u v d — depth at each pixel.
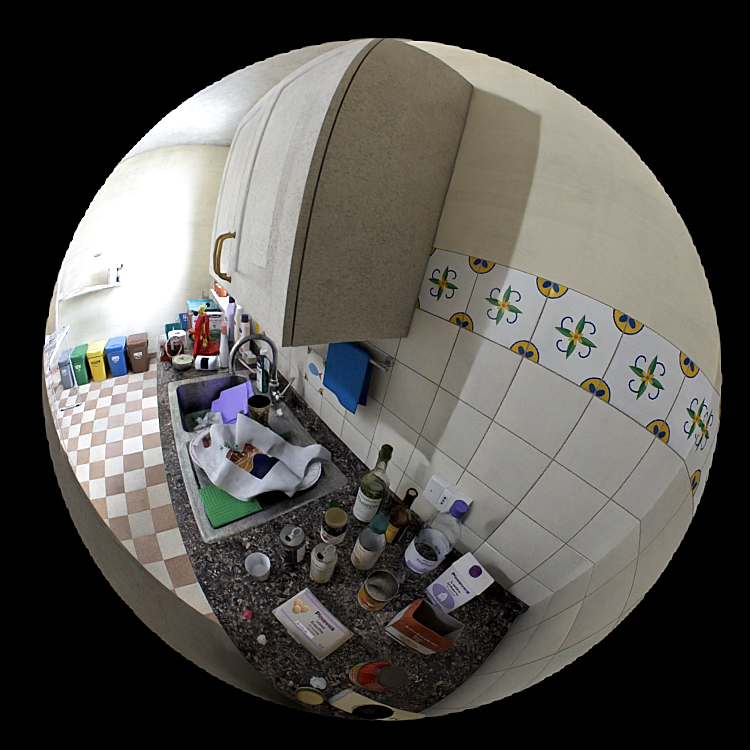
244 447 0.771
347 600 0.482
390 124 0.310
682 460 0.218
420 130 0.348
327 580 0.495
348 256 0.411
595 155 0.232
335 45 0.339
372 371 0.753
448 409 0.586
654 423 0.273
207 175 1.989
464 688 0.247
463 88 0.318
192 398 1.084
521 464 0.472
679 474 0.211
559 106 0.212
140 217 1.672
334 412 0.942
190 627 0.256
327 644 0.331
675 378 0.237
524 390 0.451
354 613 0.454
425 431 0.646
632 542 0.256
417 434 0.667
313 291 0.401
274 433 0.837
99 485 0.996
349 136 0.287
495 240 0.437
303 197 0.307
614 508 0.328
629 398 0.309
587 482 0.374
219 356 1.341
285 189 0.353
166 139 1.090
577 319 0.359
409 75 0.248
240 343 0.855
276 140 0.360
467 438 0.560
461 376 0.548
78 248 1.021
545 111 0.251
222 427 0.771
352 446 0.895
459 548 0.616
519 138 0.329
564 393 0.396
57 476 0.062
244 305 0.547
